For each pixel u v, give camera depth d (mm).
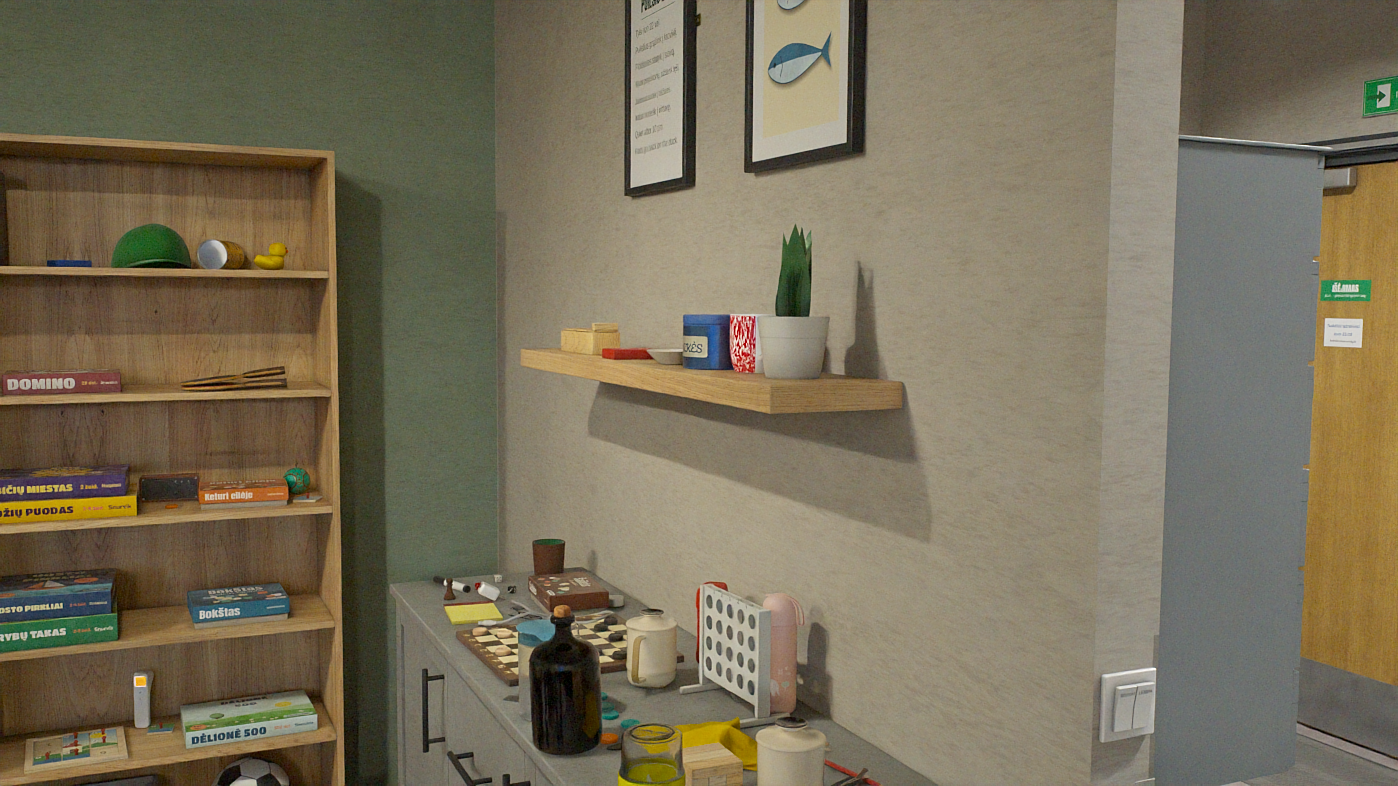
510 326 3624
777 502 2133
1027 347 1524
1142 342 1424
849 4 1832
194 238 3357
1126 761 1465
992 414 1590
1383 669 4252
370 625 3664
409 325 3643
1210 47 4853
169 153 3094
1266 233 1523
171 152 3072
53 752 3124
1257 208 1513
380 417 3628
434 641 2446
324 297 3278
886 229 1802
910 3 1731
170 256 3109
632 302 2730
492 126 3702
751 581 2233
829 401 1717
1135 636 1455
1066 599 1472
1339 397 4379
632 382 2140
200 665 3450
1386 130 4183
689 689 2096
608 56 2824
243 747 3193
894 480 1801
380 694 3692
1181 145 1452
